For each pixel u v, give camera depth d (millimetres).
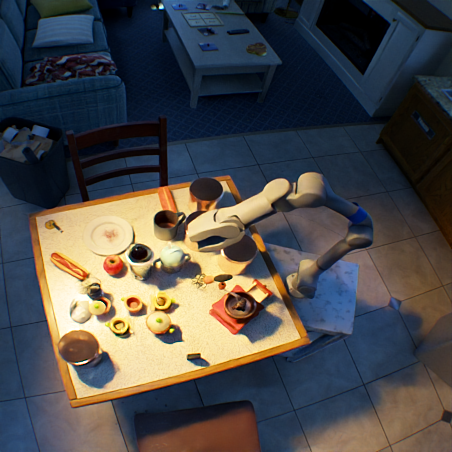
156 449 1229
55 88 1916
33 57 2292
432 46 2410
